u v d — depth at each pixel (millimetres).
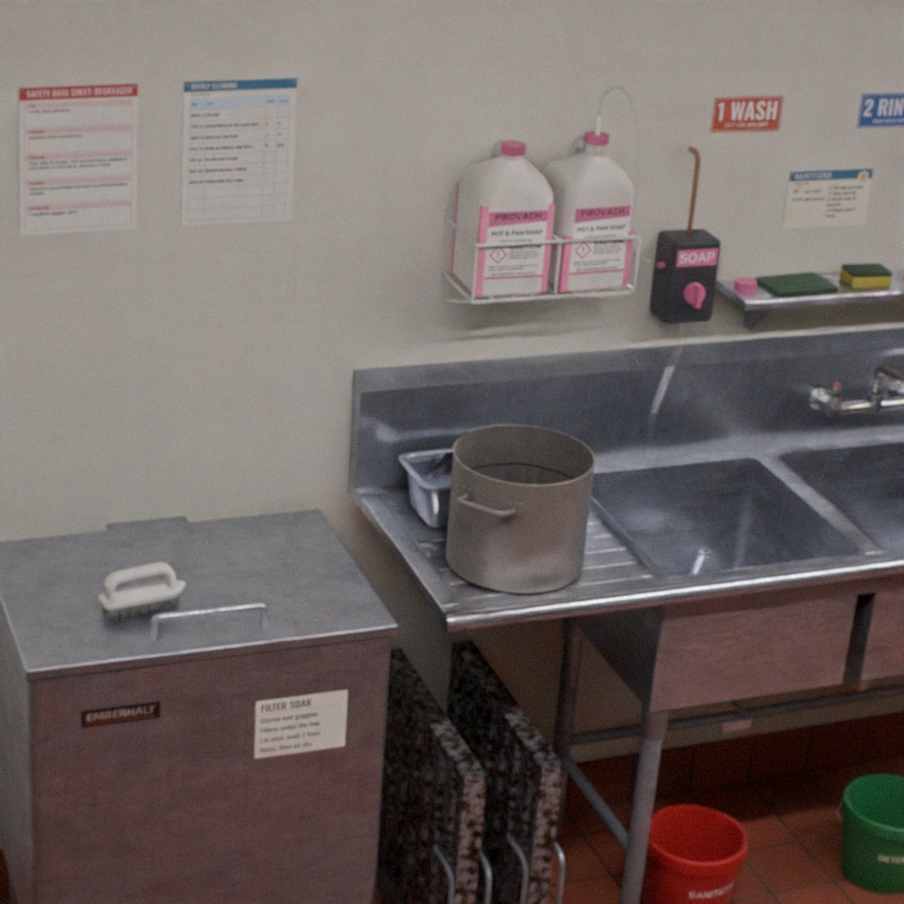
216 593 3701
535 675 4519
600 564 3903
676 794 4805
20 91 3567
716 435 4356
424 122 3869
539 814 3964
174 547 3851
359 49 3761
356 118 3817
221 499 4058
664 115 4042
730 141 4120
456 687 4342
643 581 3857
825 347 4374
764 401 4363
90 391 3861
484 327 4103
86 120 3632
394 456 4099
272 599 3695
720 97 4063
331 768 3727
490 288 3878
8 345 3764
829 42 4102
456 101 3873
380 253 3953
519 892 4120
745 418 4364
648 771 4045
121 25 3585
